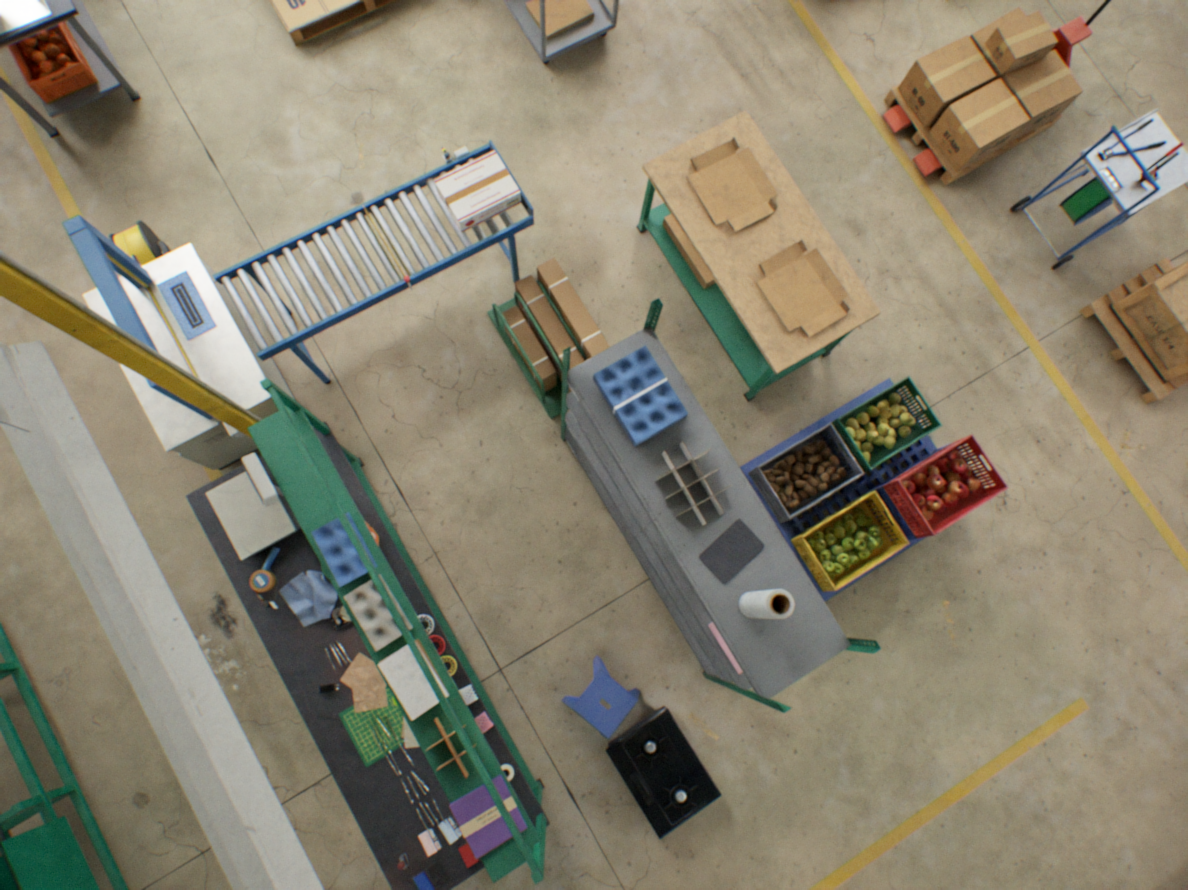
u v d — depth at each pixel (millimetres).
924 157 5687
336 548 3644
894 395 5176
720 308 5274
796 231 4745
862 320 4669
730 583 3690
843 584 4777
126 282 4408
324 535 3663
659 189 4735
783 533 5054
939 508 4817
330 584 4074
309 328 4432
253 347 4630
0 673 4562
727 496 3765
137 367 2996
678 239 5236
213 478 5010
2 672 4482
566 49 5571
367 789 3948
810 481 4988
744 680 4025
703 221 4716
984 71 5457
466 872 3910
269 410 4519
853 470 5006
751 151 4796
